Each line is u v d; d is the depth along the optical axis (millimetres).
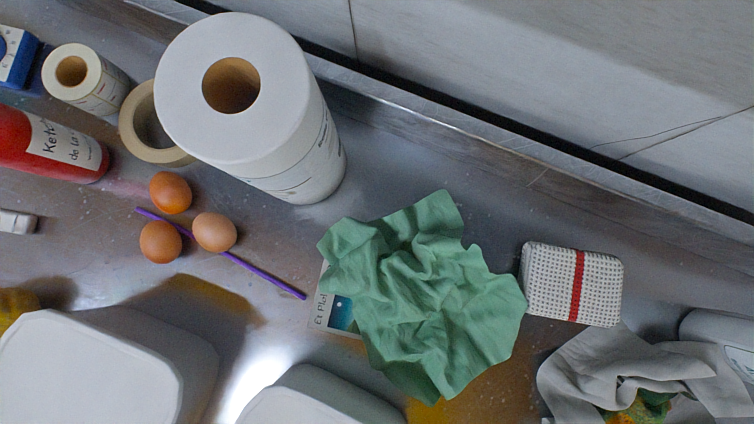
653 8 223
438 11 301
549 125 408
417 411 442
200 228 422
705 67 250
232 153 248
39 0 498
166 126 250
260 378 447
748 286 454
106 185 472
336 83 386
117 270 461
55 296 458
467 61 352
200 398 445
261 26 257
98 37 492
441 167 472
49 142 387
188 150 248
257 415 345
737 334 376
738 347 369
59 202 470
